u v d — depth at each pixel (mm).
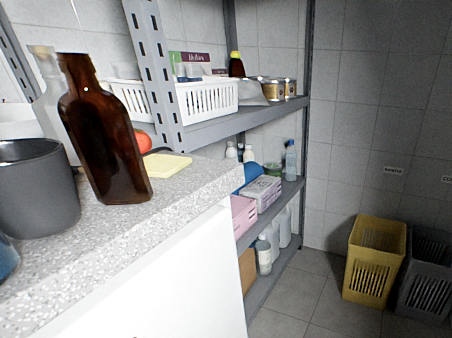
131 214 304
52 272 221
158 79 466
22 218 233
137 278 308
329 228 1613
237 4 1157
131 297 299
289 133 1384
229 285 515
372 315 1298
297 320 1254
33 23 602
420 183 1287
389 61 1077
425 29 988
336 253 1696
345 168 1379
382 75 1110
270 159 1504
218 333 516
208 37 1113
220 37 1181
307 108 1236
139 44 443
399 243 1368
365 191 1407
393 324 1259
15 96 601
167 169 402
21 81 584
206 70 991
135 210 312
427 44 1009
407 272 1150
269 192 1097
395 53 1056
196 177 403
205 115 659
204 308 448
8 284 208
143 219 296
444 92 1068
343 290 1344
